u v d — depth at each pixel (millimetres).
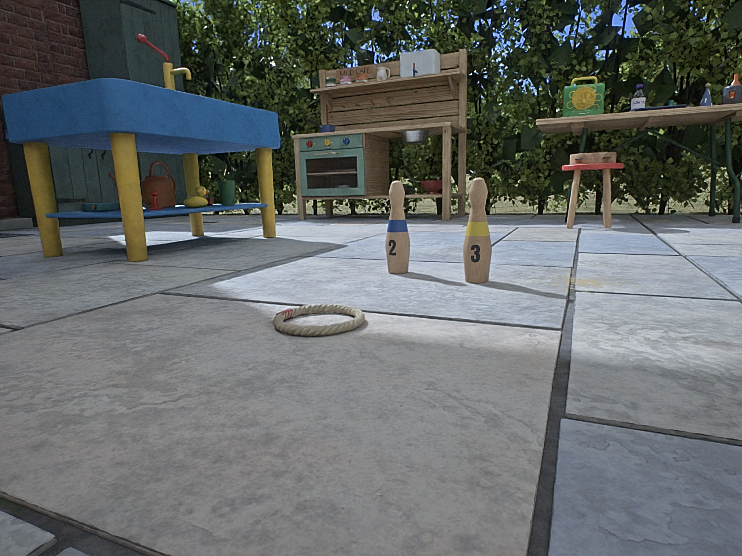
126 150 1451
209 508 327
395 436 415
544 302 859
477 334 691
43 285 1161
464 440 406
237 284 1104
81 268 1413
